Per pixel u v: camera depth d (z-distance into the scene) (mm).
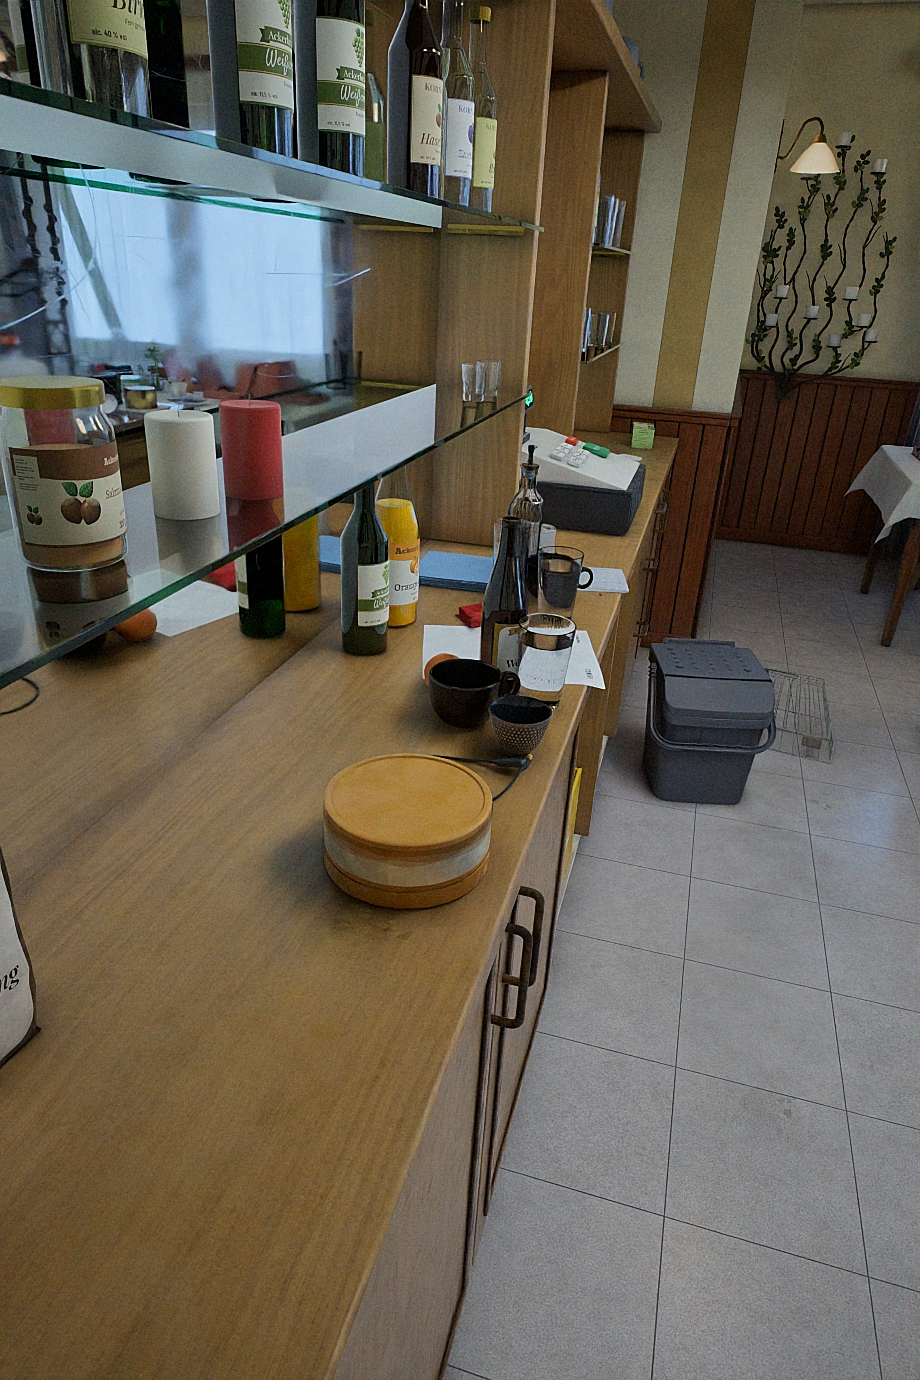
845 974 2059
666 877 2360
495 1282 1397
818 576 4863
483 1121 1132
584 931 2152
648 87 2996
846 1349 1332
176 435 769
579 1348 1317
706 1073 1784
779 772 2895
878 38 4300
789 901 2293
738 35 2870
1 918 620
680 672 2587
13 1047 662
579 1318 1355
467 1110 976
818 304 4832
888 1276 1434
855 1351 1330
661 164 3077
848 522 5234
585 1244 1458
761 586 4657
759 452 5213
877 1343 1342
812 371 4975
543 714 1115
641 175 3107
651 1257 1444
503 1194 1531
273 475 881
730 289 3176
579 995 1960
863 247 4537
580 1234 1473
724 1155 1618
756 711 2525
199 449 783
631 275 3246
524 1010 1001
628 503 2033
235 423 848
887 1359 1323
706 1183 1567
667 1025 1893
